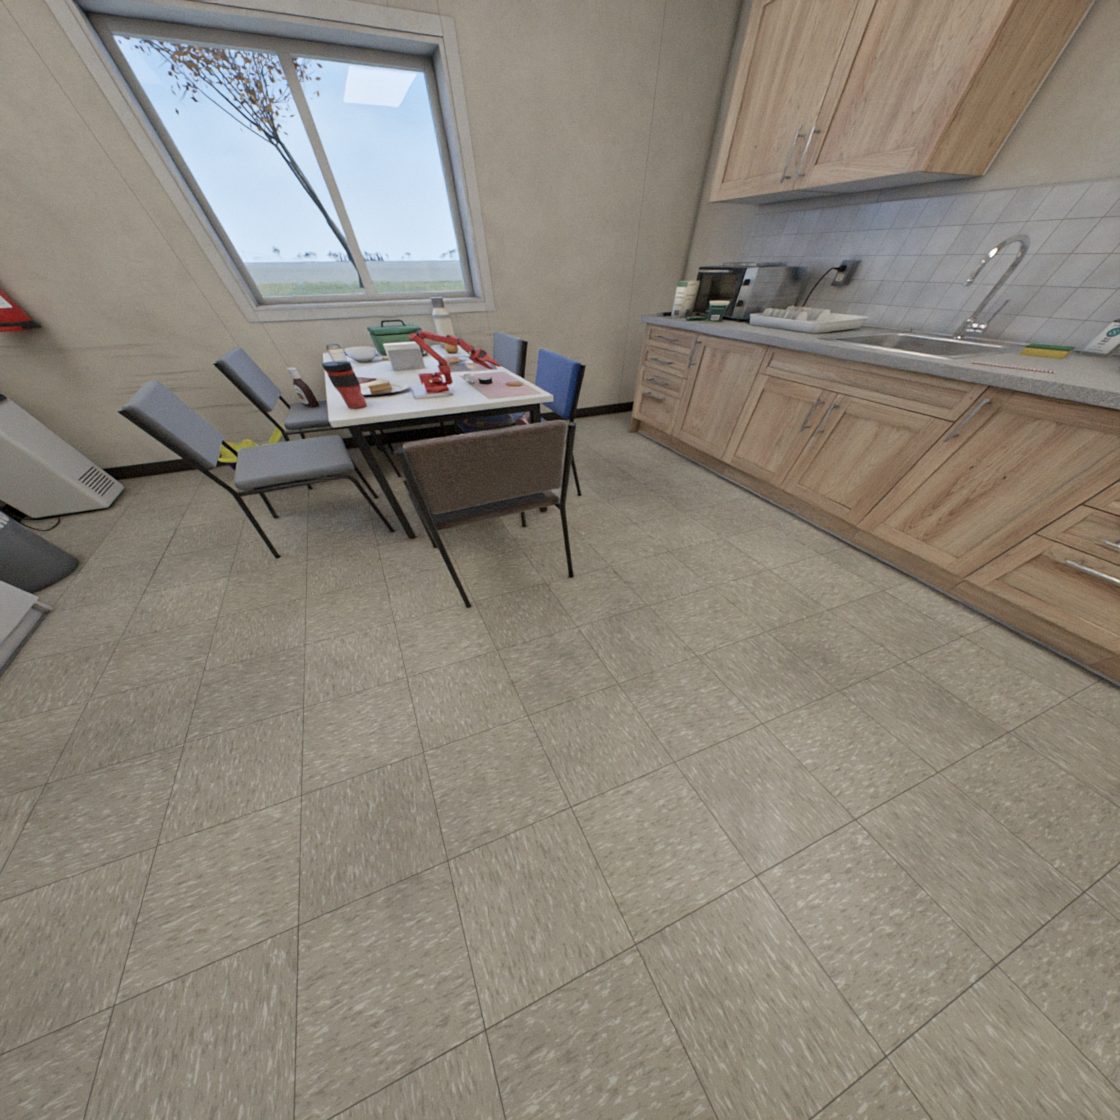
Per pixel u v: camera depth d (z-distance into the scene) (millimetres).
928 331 1615
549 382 1783
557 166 1947
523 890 810
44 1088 620
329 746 1054
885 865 838
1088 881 814
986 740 1052
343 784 977
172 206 1623
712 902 793
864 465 1532
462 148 1780
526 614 1439
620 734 1074
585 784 972
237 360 1783
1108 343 1192
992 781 970
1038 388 1023
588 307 2537
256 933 762
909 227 1541
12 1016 680
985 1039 652
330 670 1249
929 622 1392
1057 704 1135
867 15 1215
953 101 1134
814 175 1497
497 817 916
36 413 1985
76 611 1470
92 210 1560
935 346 1525
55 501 1952
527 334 2535
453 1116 597
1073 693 1163
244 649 1320
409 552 1750
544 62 1671
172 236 1686
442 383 1463
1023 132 1229
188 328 1936
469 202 1933
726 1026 665
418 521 1957
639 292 2577
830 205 1742
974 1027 662
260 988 704
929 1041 650
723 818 911
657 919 773
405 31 1490
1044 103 1177
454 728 1091
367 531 1888
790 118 1498
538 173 1942
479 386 1566
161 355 1980
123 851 869
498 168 1877
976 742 1048
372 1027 667
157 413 1227
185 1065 637
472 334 2418
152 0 1278
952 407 1227
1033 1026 662
